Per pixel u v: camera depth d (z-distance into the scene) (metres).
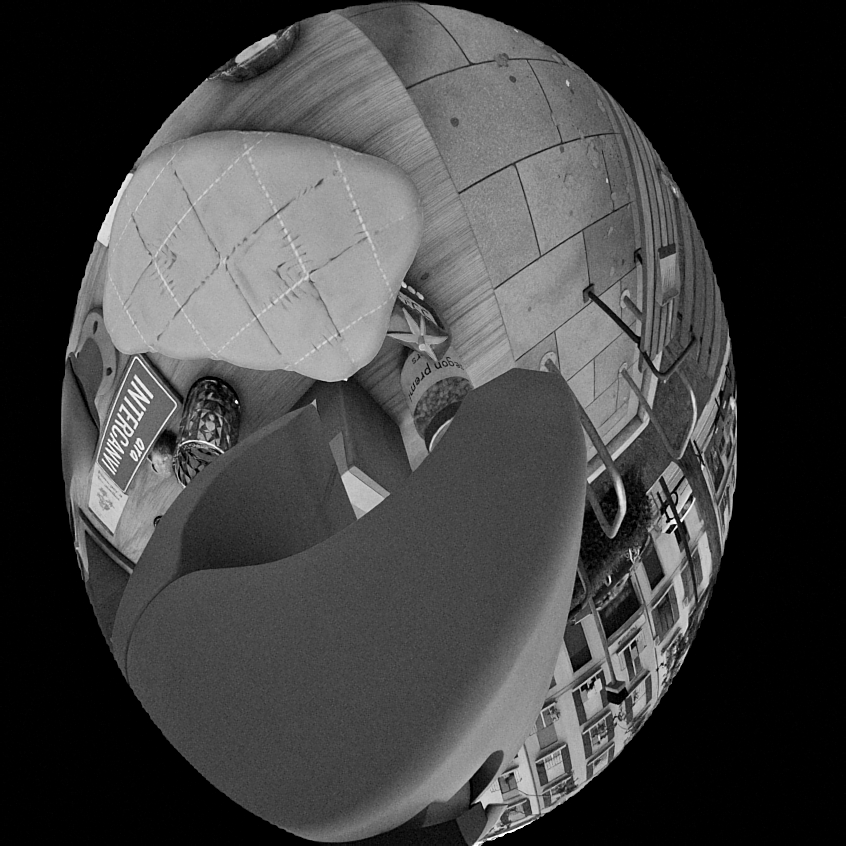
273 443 0.087
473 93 0.697
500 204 1.006
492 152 0.864
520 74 0.617
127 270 0.104
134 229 0.091
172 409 0.301
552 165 0.907
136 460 0.317
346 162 0.129
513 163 0.900
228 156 0.100
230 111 0.145
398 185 0.141
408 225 0.156
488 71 0.625
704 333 0.747
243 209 0.124
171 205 0.100
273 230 0.136
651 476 3.708
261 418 0.365
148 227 0.097
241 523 0.074
